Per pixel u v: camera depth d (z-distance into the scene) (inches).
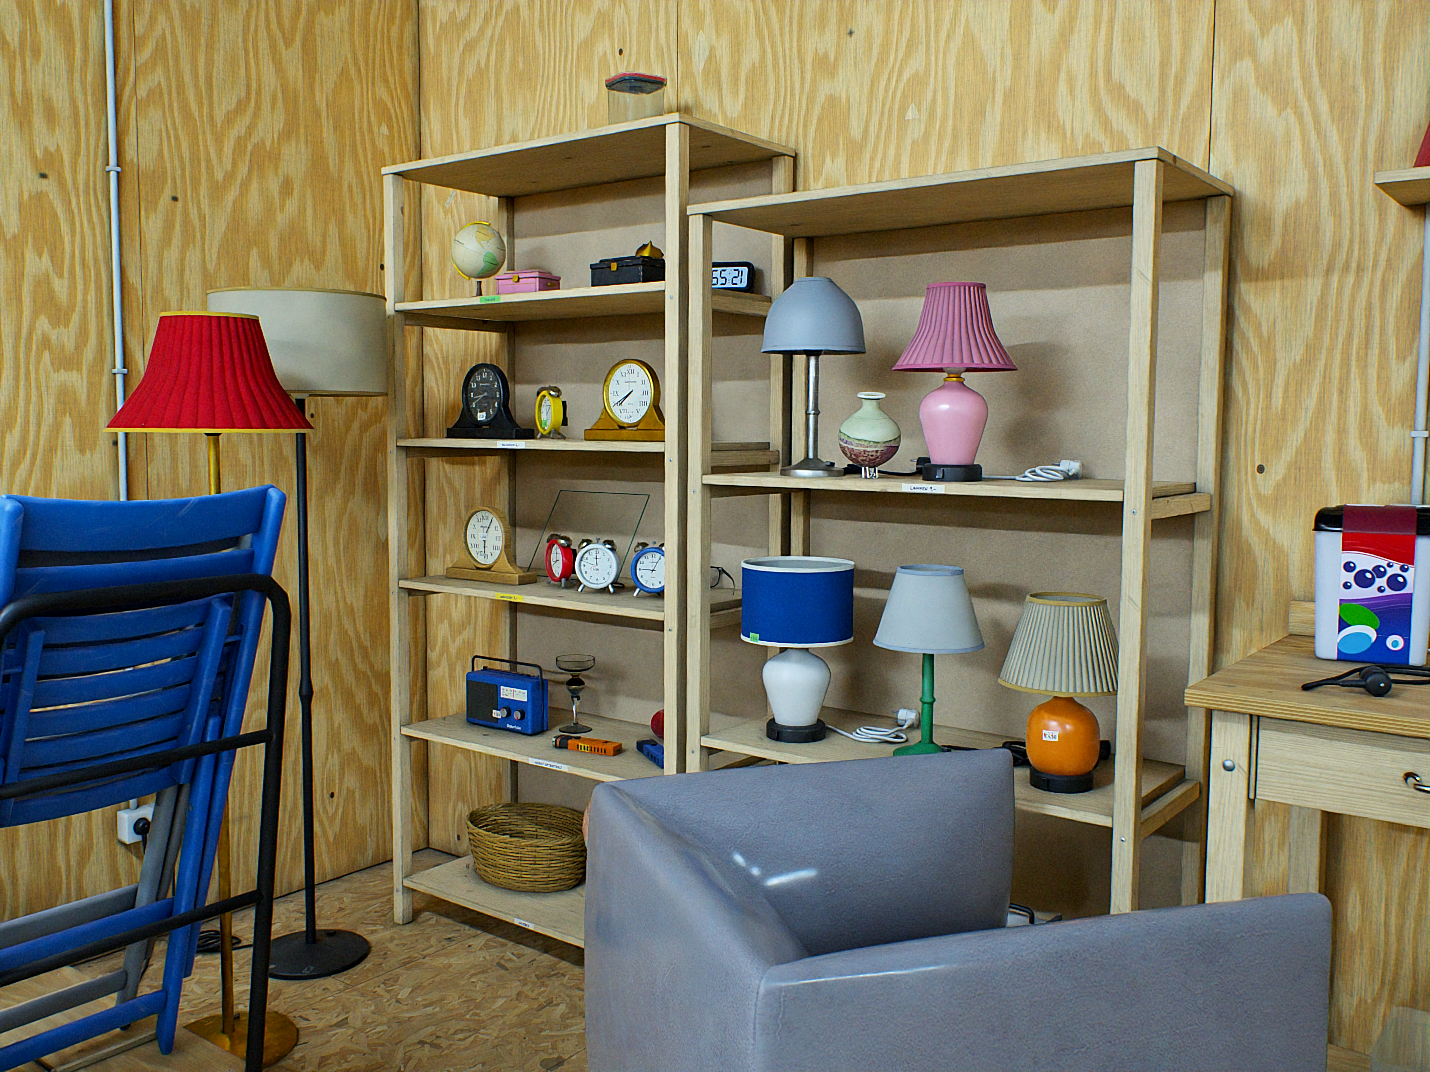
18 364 106.52
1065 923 51.73
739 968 48.04
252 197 122.96
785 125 109.90
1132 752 78.05
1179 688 91.39
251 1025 80.63
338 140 130.37
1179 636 91.16
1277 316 86.67
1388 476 83.14
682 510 99.35
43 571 65.68
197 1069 82.20
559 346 126.68
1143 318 76.03
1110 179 81.50
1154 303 76.03
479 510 119.06
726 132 101.01
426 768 144.25
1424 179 72.84
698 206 95.63
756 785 72.47
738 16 112.19
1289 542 87.09
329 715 133.34
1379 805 64.30
